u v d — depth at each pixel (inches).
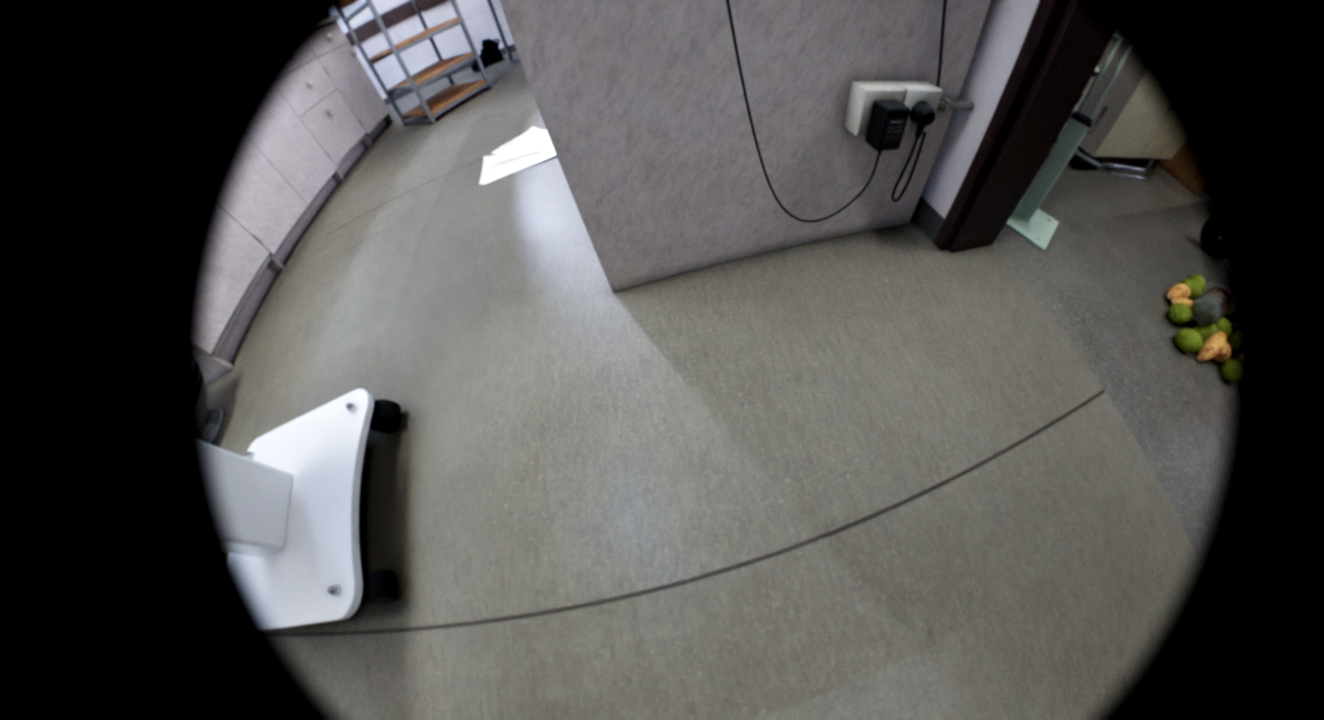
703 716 13.61
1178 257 27.60
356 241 37.97
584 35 12.49
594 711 13.76
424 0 69.22
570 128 16.11
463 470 20.73
